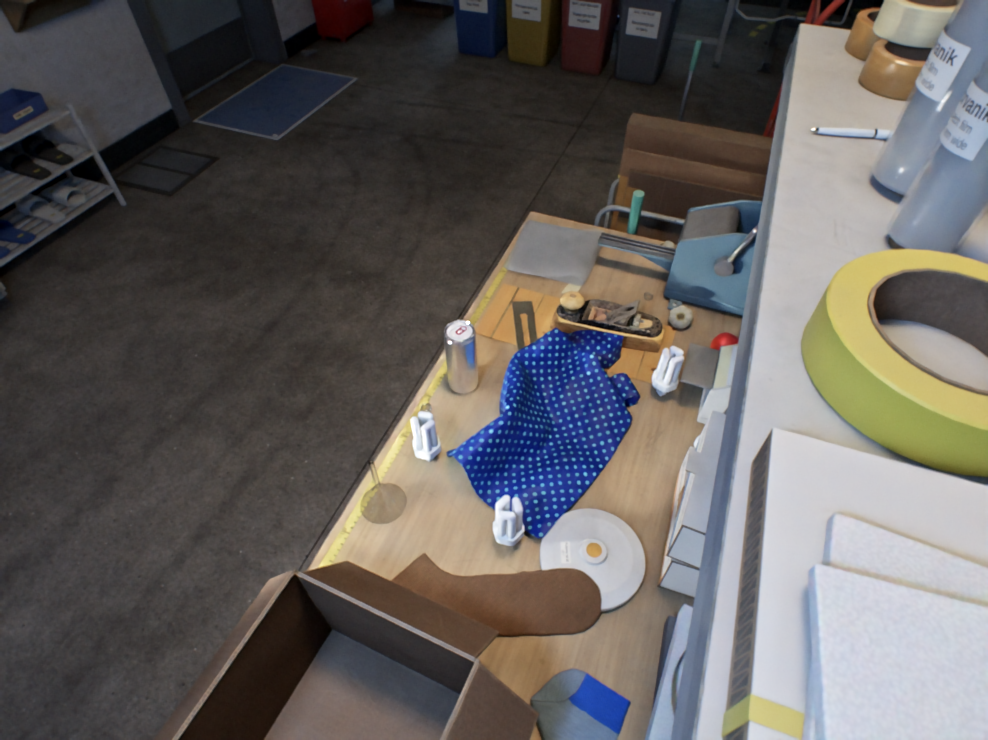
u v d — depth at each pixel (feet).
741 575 1.214
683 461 3.149
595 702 2.517
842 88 2.792
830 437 1.465
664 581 2.804
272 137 10.997
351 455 6.423
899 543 1.083
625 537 2.948
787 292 1.823
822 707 0.875
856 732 0.849
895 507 1.175
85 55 9.259
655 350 3.866
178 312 7.876
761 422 1.493
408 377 7.168
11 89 8.206
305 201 9.633
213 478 6.217
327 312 7.907
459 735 1.891
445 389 3.667
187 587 5.457
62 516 5.913
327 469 6.304
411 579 2.860
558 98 12.213
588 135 11.191
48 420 6.688
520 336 3.961
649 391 3.674
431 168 10.348
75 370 7.185
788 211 2.113
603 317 3.982
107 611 5.307
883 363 1.387
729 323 4.083
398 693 2.529
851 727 0.853
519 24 12.742
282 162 10.427
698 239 3.788
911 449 1.397
